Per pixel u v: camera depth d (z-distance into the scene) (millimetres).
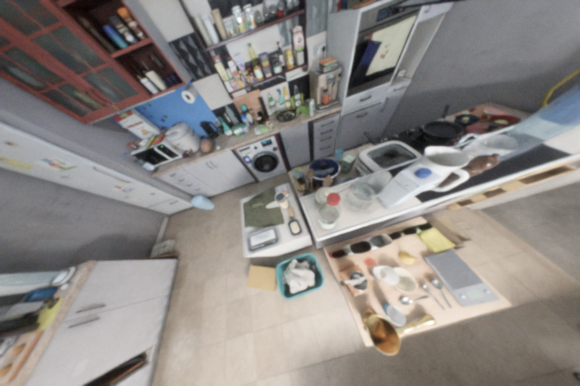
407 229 657
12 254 1050
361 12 946
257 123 1775
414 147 933
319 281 1227
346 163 884
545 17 759
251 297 1408
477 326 979
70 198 1422
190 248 1923
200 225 2123
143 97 1168
